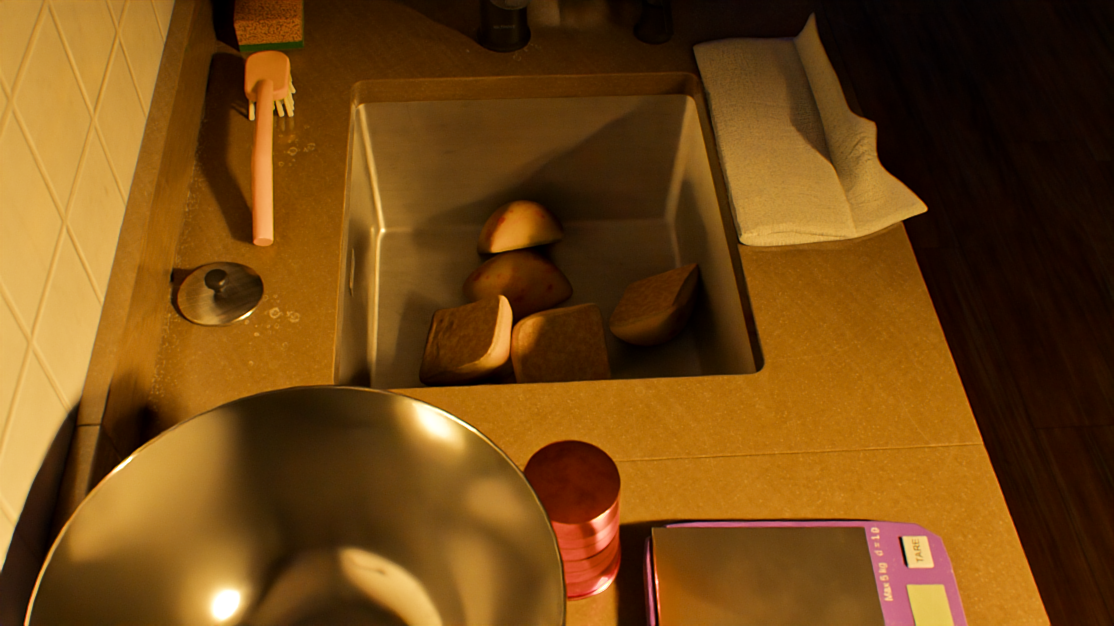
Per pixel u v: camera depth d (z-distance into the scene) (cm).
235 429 73.5
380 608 78.4
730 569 80.1
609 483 74.9
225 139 109.9
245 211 103.8
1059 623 177.4
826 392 92.4
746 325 99.9
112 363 82.6
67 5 81.3
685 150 125.8
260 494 76.6
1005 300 219.6
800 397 92.0
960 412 91.4
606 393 91.8
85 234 83.1
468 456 72.8
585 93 119.2
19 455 69.9
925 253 227.0
